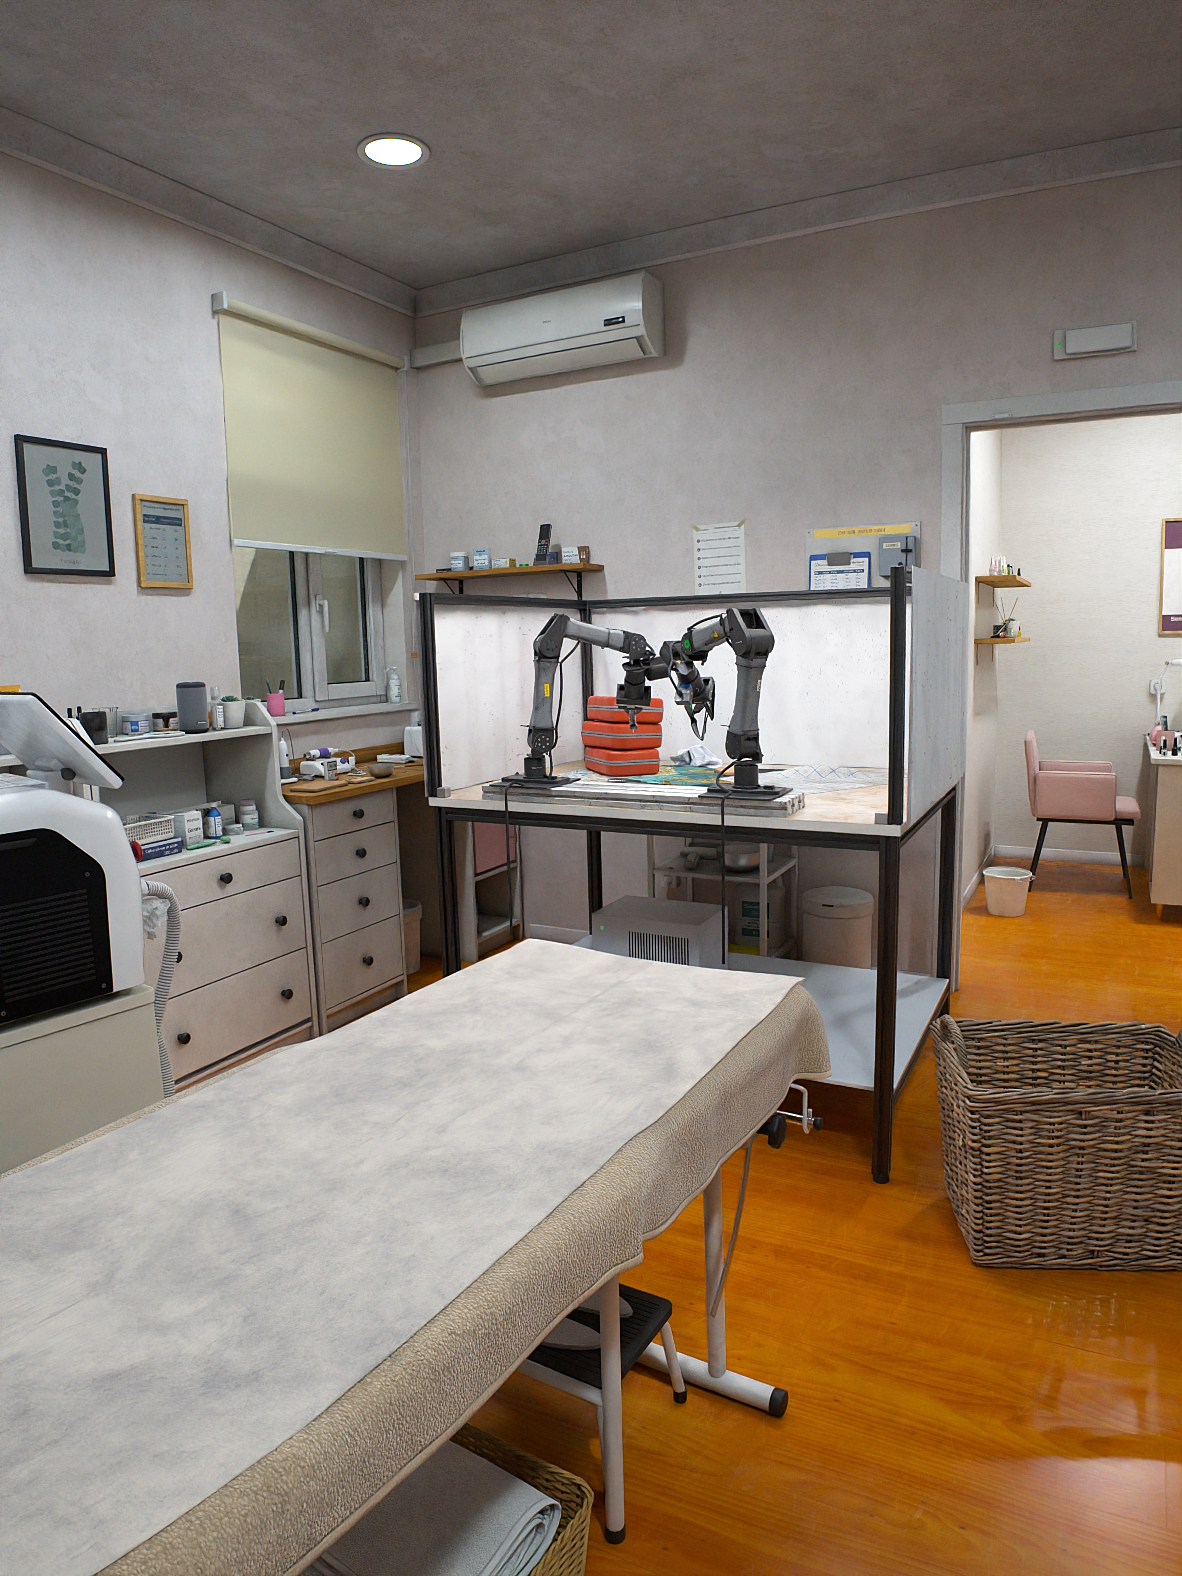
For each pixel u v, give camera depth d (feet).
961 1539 4.560
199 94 8.587
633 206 11.369
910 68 8.500
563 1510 4.836
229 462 11.369
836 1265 6.792
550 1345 5.141
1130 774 17.955
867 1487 4.906
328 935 11.085
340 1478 2.365
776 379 11.946
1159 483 17.080
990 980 12.382
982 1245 6.640
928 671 7.914
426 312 14.111
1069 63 8.360
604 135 9.680
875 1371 5.746
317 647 13.296
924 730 7.641
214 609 11.360
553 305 12.489
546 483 13.623
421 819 13.803
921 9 7.628
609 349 12.404
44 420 9.381
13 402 9.090
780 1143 5.074
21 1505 2.043
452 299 13.844
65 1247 3.164
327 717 12.959
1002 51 8.204
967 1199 6.834
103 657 10.114
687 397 12.507
